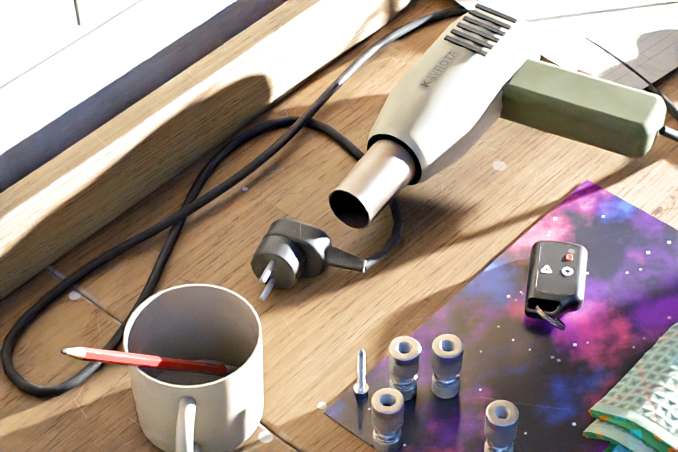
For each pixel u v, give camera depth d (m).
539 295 1.131
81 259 1.175
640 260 1.175
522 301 1.147
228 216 1.206
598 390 1.092
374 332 1.128
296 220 1.155
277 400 1.086
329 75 1.319
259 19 1.320
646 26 1.358
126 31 1.199
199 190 1.220
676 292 1.154
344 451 1.057
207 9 1.261
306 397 1.088
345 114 1.286
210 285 1.052
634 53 1.331
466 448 1.057
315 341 1.122
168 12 1.226
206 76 1.210
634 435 1.022
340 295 1.152
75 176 1.142
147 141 1.186
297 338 1.124
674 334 1.080
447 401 1.084
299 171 1.240
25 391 1.087
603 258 1.177
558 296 1.130
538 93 1.223
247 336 1.064
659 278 1.163
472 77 1.211
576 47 1.333
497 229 1.198
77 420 1.074
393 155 1.176
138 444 1.060
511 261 1.174
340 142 1.257
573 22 1.357
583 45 1.336
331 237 1.192
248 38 1.241
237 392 1.015
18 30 1.112
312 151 1.256
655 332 1.128
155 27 1.223
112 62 1.204
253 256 1.140
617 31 1.351
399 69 1.325
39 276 1.163
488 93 1.217
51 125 1.185
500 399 1.086
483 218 1.206
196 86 1.202
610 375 1.101
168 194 1.222
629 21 1.361
